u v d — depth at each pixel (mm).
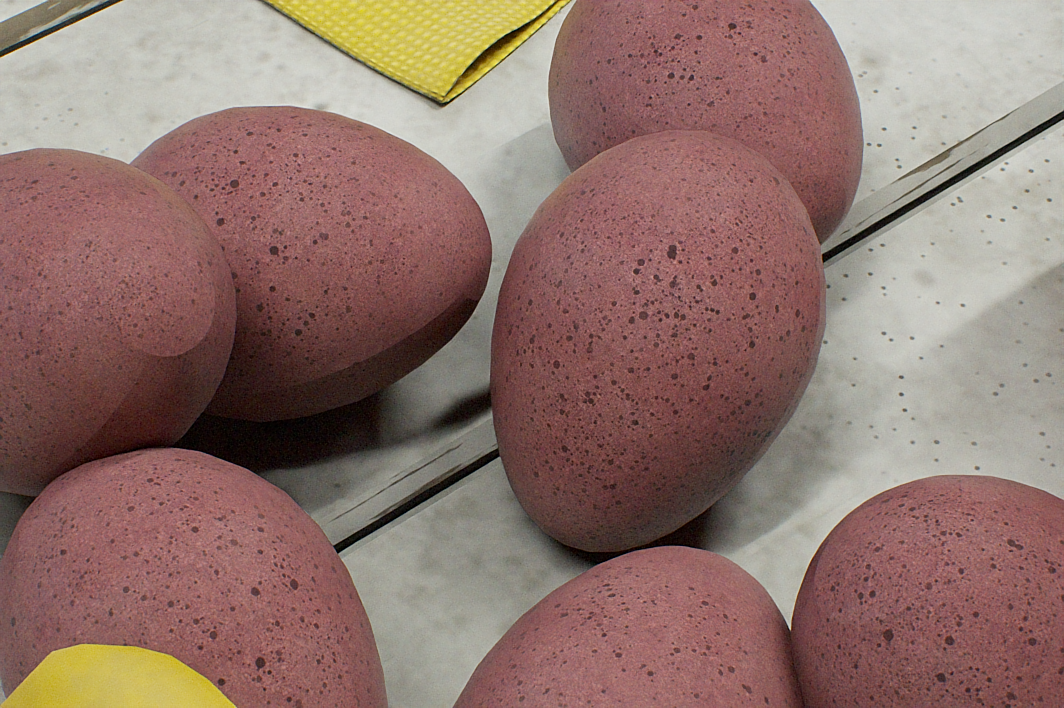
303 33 595
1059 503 429
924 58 596
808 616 425
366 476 511
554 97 537
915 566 412
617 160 479
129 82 582
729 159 477
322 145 487
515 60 591
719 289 464
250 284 479
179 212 440
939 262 553
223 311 439
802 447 519
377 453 514
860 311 544
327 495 507
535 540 502
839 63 524
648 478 472
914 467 516
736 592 433
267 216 479
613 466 471
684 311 462
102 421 434
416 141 573
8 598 433
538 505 483
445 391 526
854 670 415
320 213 479
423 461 514
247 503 433
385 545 500
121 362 427
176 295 428
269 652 420
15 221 433
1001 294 548
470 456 519
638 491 473
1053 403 529
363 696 431
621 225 468
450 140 573
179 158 490
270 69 586
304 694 422
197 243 437
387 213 481
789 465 516
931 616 409
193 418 451
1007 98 588
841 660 417
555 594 435
